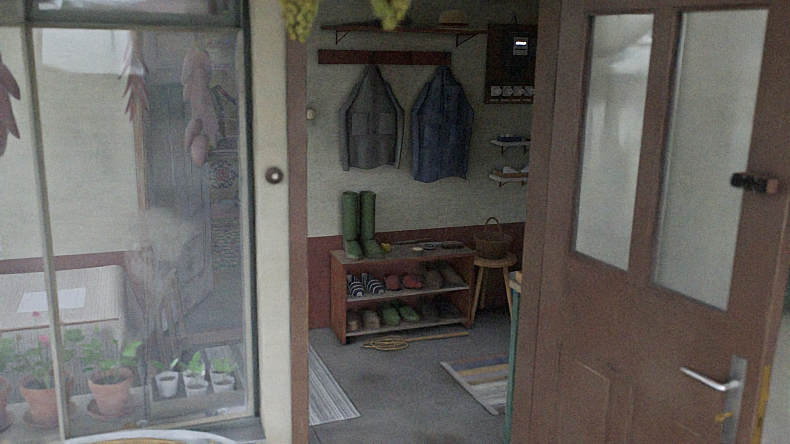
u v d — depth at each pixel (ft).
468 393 12.236
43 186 6.114
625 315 6.540
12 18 5.757
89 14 5.965
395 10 3.428
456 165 14.756
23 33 5.801
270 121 6.354
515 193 15.811
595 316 6.915
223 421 7.155
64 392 6.583
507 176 15.065
